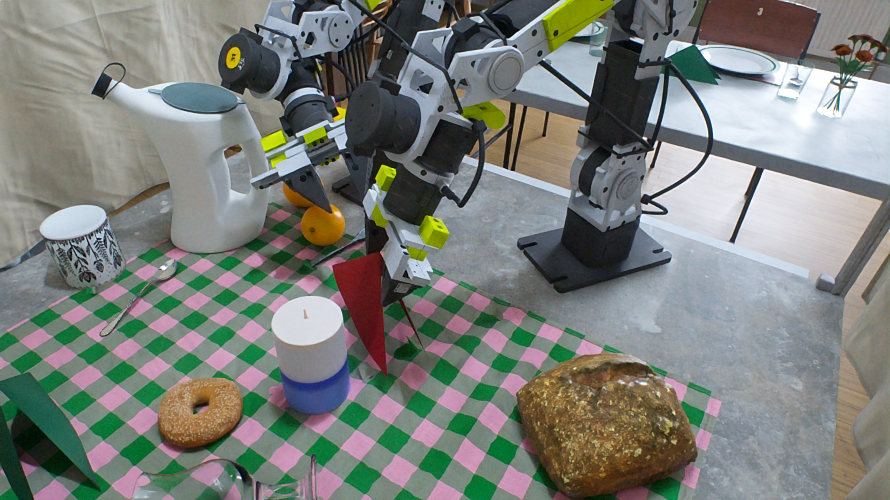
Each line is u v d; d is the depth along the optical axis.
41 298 0.753
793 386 0.683
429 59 0.521
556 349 0.714
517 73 0.544
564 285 0.800
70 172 0.842
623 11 0.620
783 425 0.638
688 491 0.569
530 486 0.568
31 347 0.684
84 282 0.761
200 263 0.822
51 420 0.565
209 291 0.776
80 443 0.581
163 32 0.877
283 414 0.624
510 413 0.636
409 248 0.578
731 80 1.681
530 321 0.754
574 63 1.739
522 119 2.547
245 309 0.747
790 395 0.672
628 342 0.732
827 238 2.348
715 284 0.831
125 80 0.865
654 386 0.573
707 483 0.578
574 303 0.787
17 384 0.574
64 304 0.745
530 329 0.742
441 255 0.860
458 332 0.733
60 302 0.747
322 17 0.704
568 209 0.840
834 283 0.816
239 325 0.720
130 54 0.852
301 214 0.930
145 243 0.856
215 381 0.629
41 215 0.841
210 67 0.999
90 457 0.573
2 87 0.731
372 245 0.693
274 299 0.757
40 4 0.719
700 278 0.840
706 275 0.847
